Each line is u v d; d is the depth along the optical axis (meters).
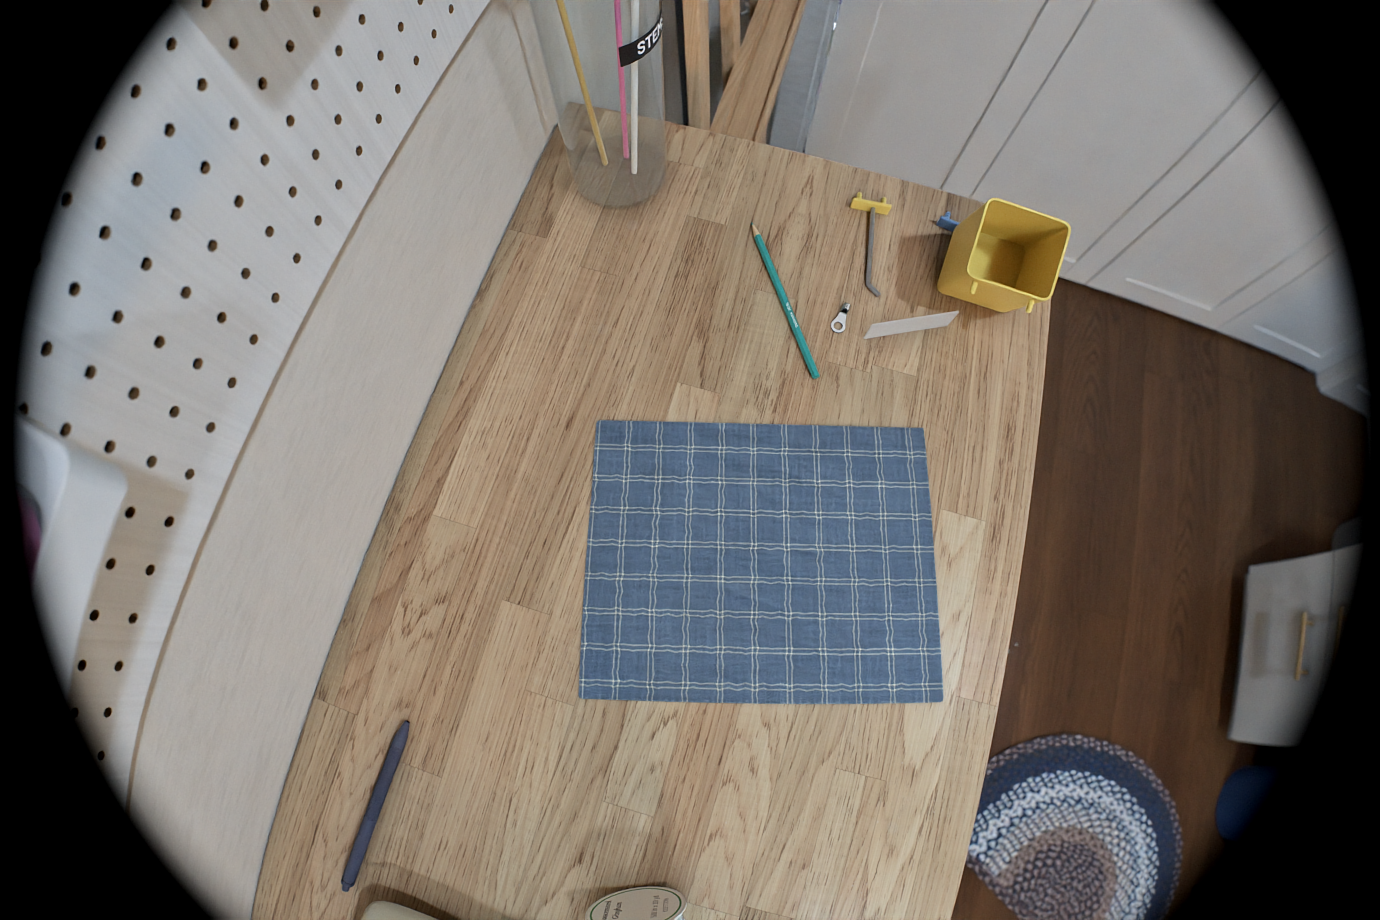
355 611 0.473
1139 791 1.229
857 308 0.556
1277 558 1.390
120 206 0.196
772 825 0.432
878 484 0.506
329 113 0.292
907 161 1.407
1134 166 1.193
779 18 0.909
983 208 0.473
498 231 0.570
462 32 0.380
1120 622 1.348
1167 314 1.592
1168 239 1.335
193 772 0.329
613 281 0.562
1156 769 1.247
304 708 0.448
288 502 0.379
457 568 0.485
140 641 0.255
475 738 0.447
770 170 0.601
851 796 0.438
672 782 0.440
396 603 0.476
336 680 0.457
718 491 0.504
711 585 0.482
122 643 0.243
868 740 0.450
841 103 1.297
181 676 0.311
